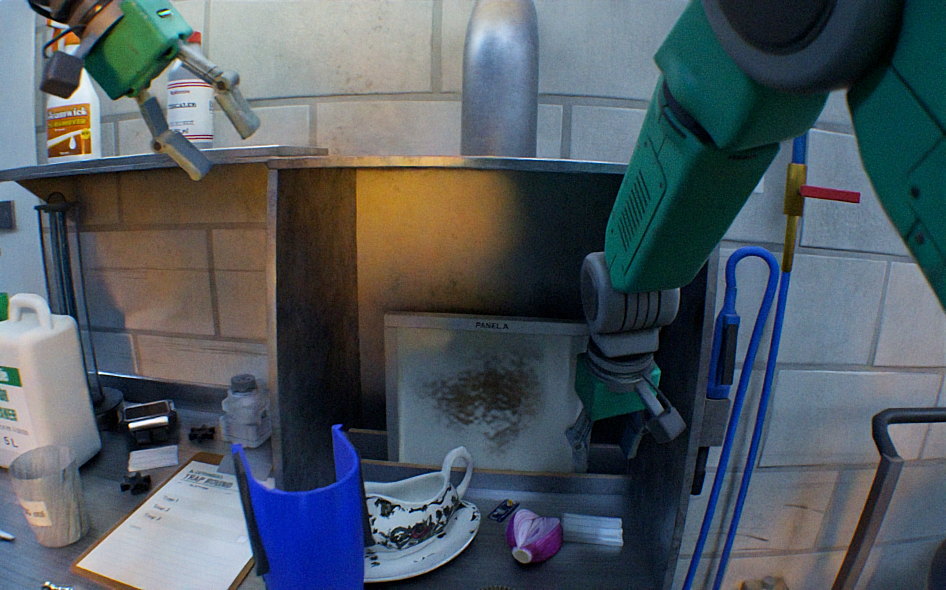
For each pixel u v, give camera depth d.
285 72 0.833
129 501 0.700
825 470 0.925
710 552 0.993
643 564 0.627
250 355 0.973
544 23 0.776
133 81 0.353
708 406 0.779
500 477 0.789
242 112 0.389
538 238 0.814
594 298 0.458
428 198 0.815
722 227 0.334
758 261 0.838
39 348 0.670
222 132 0.869
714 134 0.251
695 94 0.248
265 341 0.965
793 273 0.836
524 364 0.760
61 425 0.715
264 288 0.935
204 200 0.904
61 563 0.551
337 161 0.528
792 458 0.922
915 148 0.139
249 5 0.806
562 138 0.823
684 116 0.268
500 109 0.641
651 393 0.494
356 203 0.827
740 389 0.768
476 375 0.767
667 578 0.557
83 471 0.757
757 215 0.817
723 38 0.198
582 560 0.640
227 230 0.915
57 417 0.707
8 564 0.525
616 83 0.790
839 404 0.885
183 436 0.904
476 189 0.804
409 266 0.845
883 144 0.152
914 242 0.151
